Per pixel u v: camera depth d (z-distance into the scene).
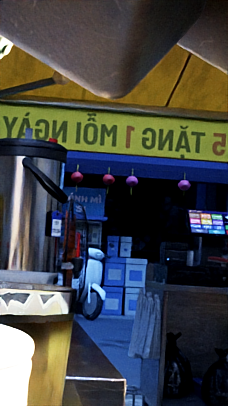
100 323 10.967
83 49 0.082
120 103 5.643
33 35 0.085
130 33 0.078
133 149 5.674
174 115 5.699
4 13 0.086
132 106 5.650
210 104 5.636
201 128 5.746
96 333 9.452
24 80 5.354
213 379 4.052
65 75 0.087
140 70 0.085
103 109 5.638
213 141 5.751
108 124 5.663
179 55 4.948
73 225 2.693
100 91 0.086
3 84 5.423
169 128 5.716
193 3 0.088
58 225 2.238
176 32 0.089
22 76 5.296
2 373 0.171
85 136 5.637
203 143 5.741
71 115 5.634
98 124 5.654
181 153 5.716
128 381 5.823
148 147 5.689
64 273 2.563
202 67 5.094
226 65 0.102
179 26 0.089
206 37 0.100
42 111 5.610
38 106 5.609
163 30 0.084
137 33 0.078
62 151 2.268
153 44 0.083
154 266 4.404
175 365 4.287
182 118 5.733
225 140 5.762
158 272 4.264
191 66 5.082
